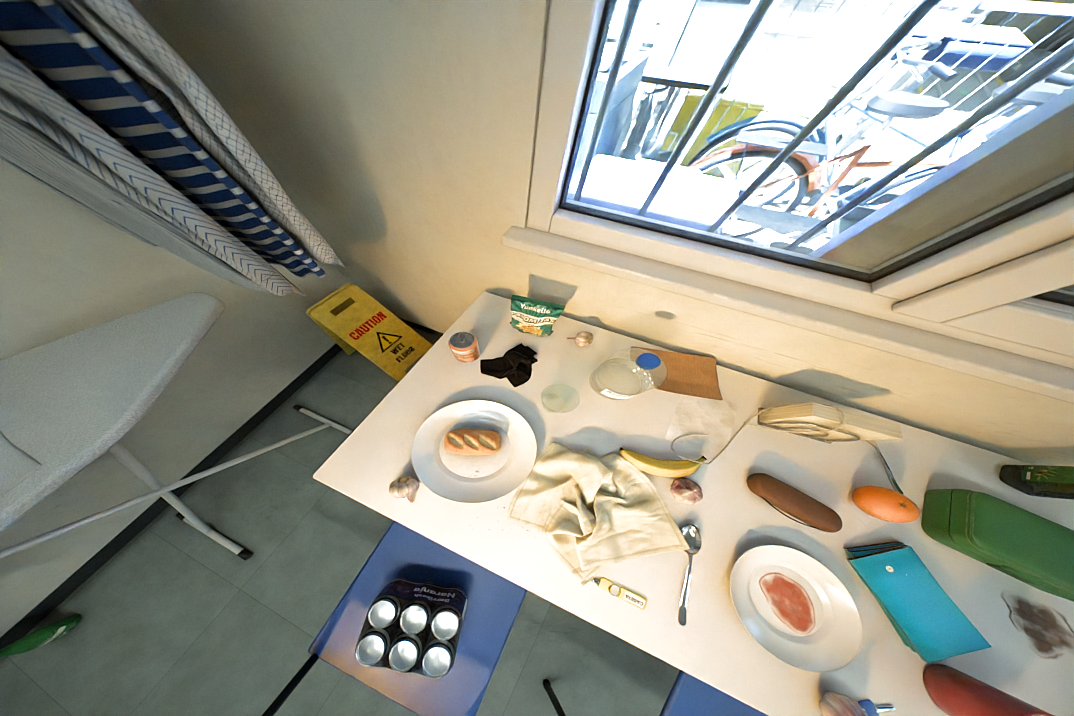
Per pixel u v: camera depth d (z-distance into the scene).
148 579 1.040
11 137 0.366
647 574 0.507
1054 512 0.559
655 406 0.668
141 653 0.941
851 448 0.620
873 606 0.486
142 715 0.872
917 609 0.466
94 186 0.417
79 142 0.284
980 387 0.510
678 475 0.566
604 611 0.482
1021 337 0.393
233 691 0.898
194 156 0.381
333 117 0.522
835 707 0.407
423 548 0.741
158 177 0.328
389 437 0.629
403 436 0.630
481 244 0.694
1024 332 0.385
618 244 0.539
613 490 0.569
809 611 0.477
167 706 0.882
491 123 0.422
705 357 0.729
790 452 0.615
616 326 0.794
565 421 0.649
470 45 0.347
